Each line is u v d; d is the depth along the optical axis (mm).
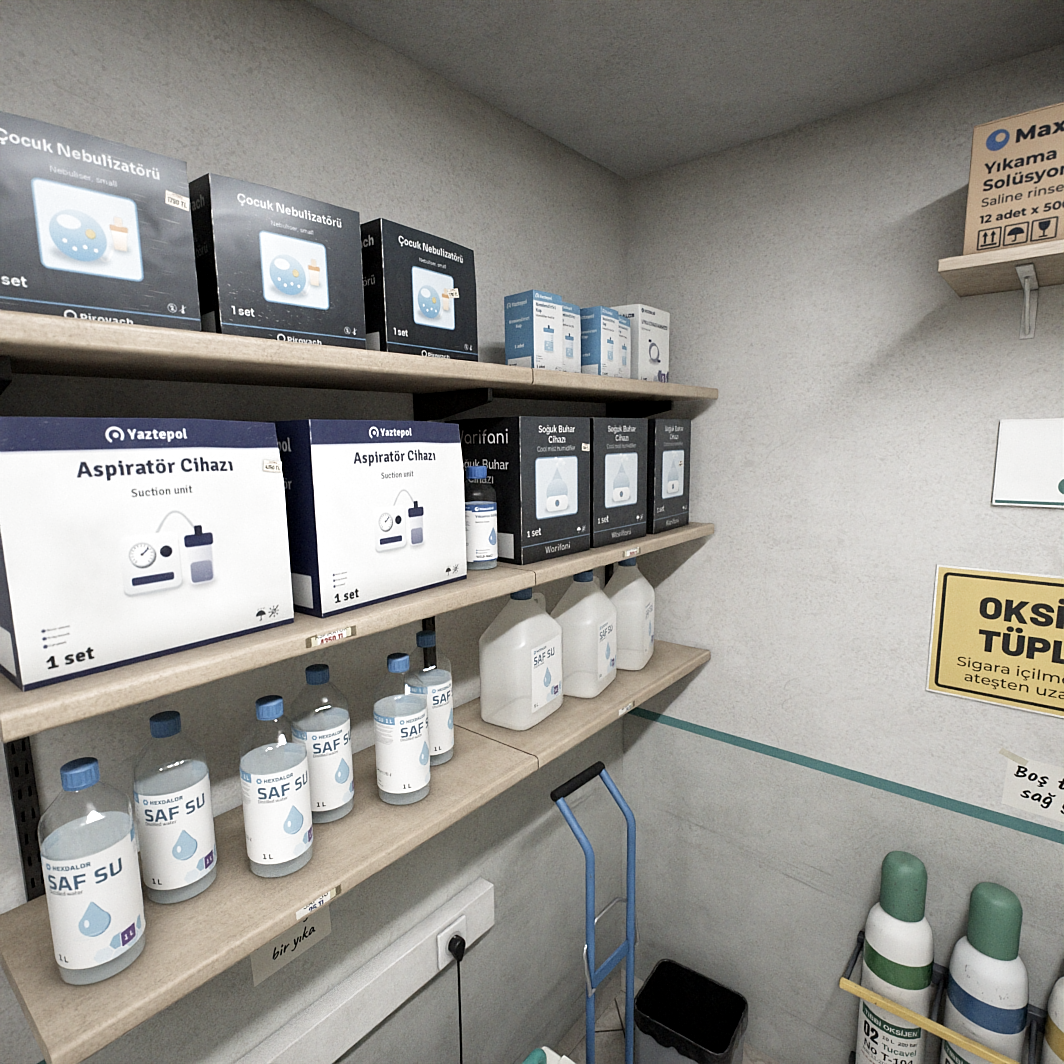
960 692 1454
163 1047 1029
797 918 1779
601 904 2070
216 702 1046
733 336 1687
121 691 658
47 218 645
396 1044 1425
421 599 975
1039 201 1064
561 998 1934
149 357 679
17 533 622
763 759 1784
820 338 1552
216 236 768
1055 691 1343
